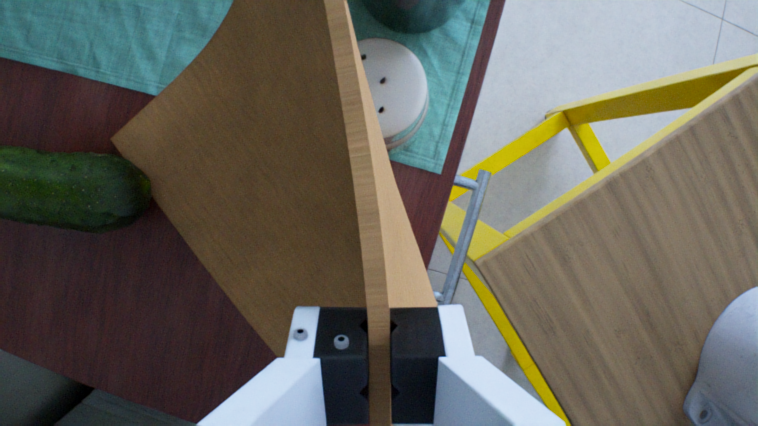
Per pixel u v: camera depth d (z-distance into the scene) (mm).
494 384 80
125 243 330
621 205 413
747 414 357
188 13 311
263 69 277
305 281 316
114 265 332
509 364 1214
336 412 95
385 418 99
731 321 407
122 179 285
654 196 411
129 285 333
